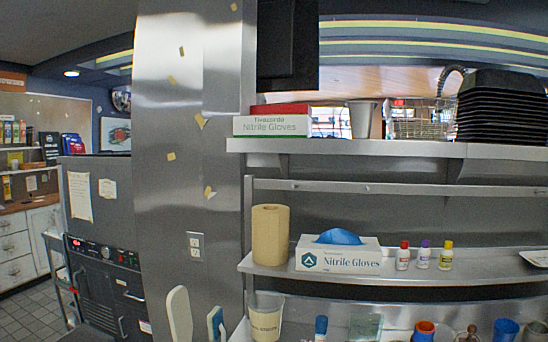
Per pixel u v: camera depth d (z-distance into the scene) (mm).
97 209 1321
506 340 571
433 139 693
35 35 1726
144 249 1047
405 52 2231
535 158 567
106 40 2106
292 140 742
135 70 985
